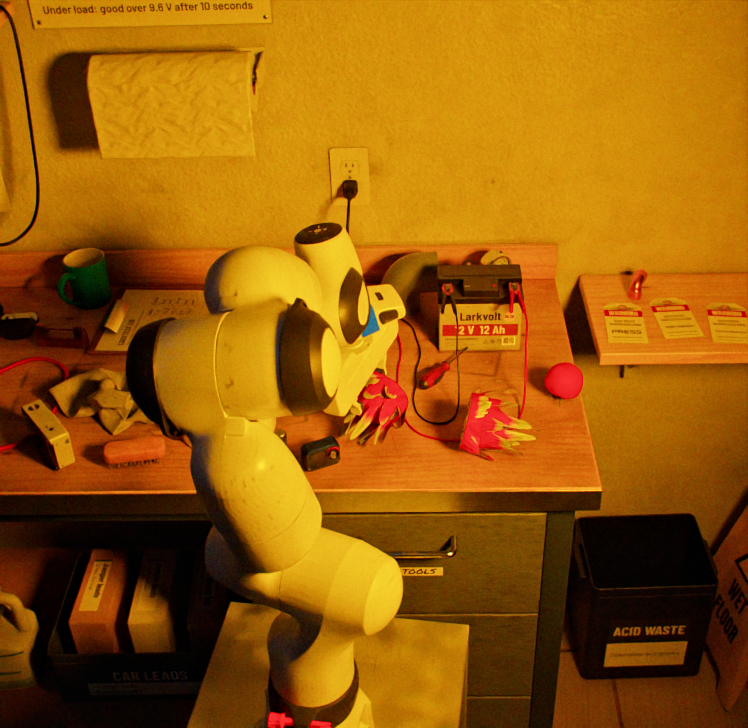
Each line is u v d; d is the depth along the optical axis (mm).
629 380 2232
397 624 1621
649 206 1994
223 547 1229
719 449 2337
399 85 1866
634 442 2331
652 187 1971
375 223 2027
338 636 1230
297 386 1001
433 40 1818
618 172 1955
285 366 996
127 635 2217
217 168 1967
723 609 2346
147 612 2082
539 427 1693
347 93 1877
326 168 1962
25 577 2434
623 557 2450
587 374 2225
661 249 2047
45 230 2052
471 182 1973
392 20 1800
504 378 1804
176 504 1606
